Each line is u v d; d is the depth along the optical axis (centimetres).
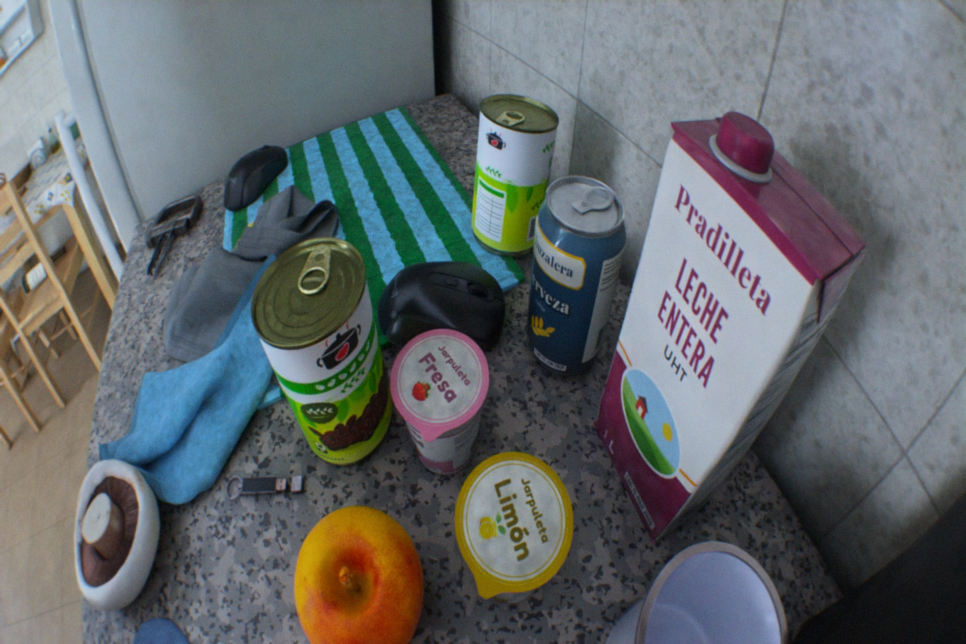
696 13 23.8
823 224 12.5
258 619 20.9
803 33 16.9
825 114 17.5
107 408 28.5
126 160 42.4
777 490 26.0
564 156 45.1
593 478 27.6
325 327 20.9
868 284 17.5
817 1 15.1
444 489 27.1
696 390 18.2
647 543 24.7
